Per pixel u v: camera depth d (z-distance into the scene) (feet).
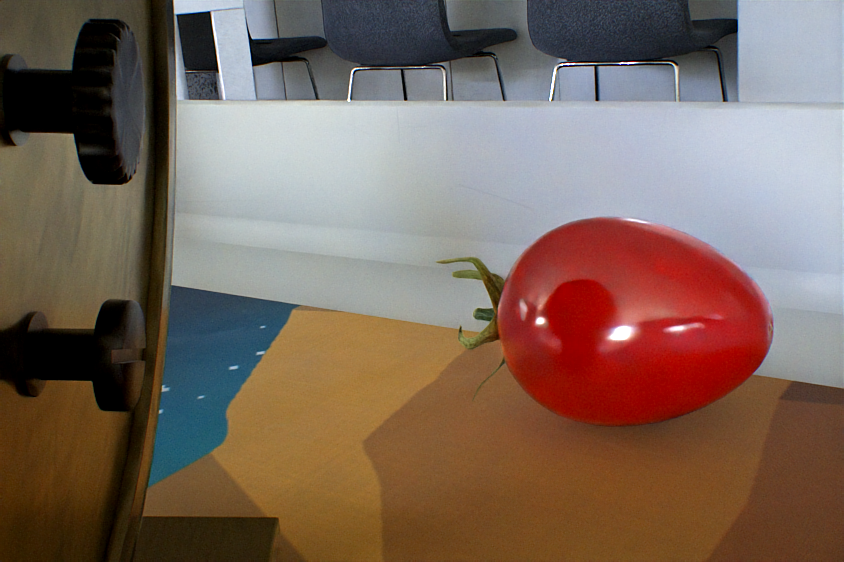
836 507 0.436
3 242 0.247
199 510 0.482
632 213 0.753
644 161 0.736
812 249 0.685
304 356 0.662
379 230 0.897
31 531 0.272
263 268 0.890
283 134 0.930
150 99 0.409
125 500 0.367
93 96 0.233
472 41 9.220
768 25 7.812
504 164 0.804
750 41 7.922
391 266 0.862
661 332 0.464
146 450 0.387
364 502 0.476
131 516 0.364
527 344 0.494
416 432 0.541
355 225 0.911
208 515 0.477
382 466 0.508
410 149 0.853
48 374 0.265
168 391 0.626
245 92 5.351
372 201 0.892
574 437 0.520
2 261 0.246
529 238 0.811
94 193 0.328
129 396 0.265
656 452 0.497
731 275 0.474
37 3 0.268
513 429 0.534
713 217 0.719
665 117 0.718
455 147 0.826
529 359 0.495
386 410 0.571
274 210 0.963
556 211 0.790
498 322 0.519
